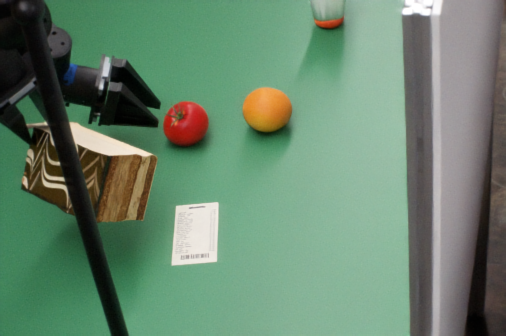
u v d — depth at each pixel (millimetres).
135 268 1425
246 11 1967
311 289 1352
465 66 926
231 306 1345
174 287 1386
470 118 1048
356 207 1472
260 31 1900
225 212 1499
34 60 816
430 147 729
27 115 1770
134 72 1614
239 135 1646
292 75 1768
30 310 1382
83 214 917
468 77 977
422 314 846
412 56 685
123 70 1598
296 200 1501
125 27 1975
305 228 1450
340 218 1458
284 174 1553
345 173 1537
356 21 1889
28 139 1384
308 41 1851
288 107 1614
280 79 1762
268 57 1824
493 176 2850
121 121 1585
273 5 1974
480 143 1292
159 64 1850
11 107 1307
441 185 751
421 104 713
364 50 1805
